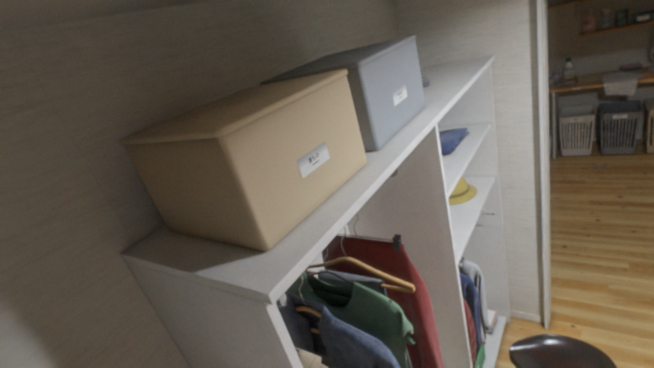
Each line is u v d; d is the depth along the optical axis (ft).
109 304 2.718
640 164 12.443
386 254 3.733
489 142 6.466
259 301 1.910
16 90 2.242
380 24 6.022
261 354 2.244
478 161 6.745
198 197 2.317
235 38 3.598
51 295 2.421
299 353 2.760
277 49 4.080
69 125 2.476
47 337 2.410
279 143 2.213
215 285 2.107
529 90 5.938
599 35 13.110
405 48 3.628
